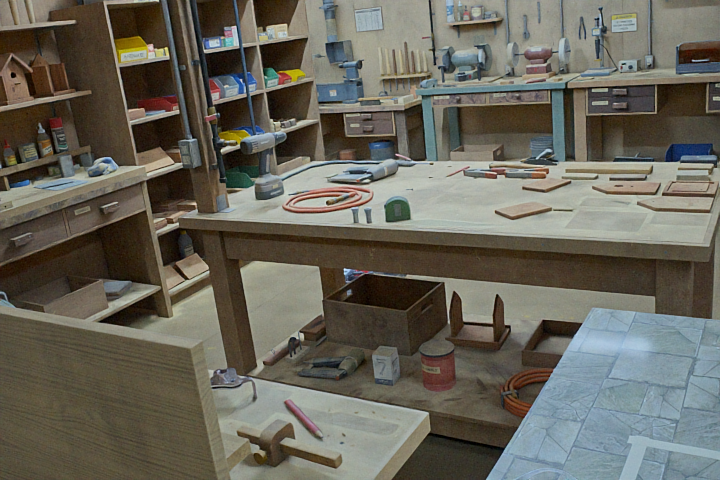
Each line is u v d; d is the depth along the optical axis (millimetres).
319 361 2909
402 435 1164
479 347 2926
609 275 2054
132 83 4397
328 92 6757
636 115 5799
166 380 748
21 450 960
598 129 5939
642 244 1896
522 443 1286
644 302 3558
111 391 806
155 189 4614
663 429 1274
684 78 4971
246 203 2828
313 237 2551
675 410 1326
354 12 6759
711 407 1320
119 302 3845
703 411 1311
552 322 2951
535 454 1250
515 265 2192
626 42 5659
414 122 6600
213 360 3495
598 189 2412
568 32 5857
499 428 2421
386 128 6312
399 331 2914
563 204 2314
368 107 6307
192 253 4709
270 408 1294
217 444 756
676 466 1172
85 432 862
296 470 1104
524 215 2226
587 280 2092
